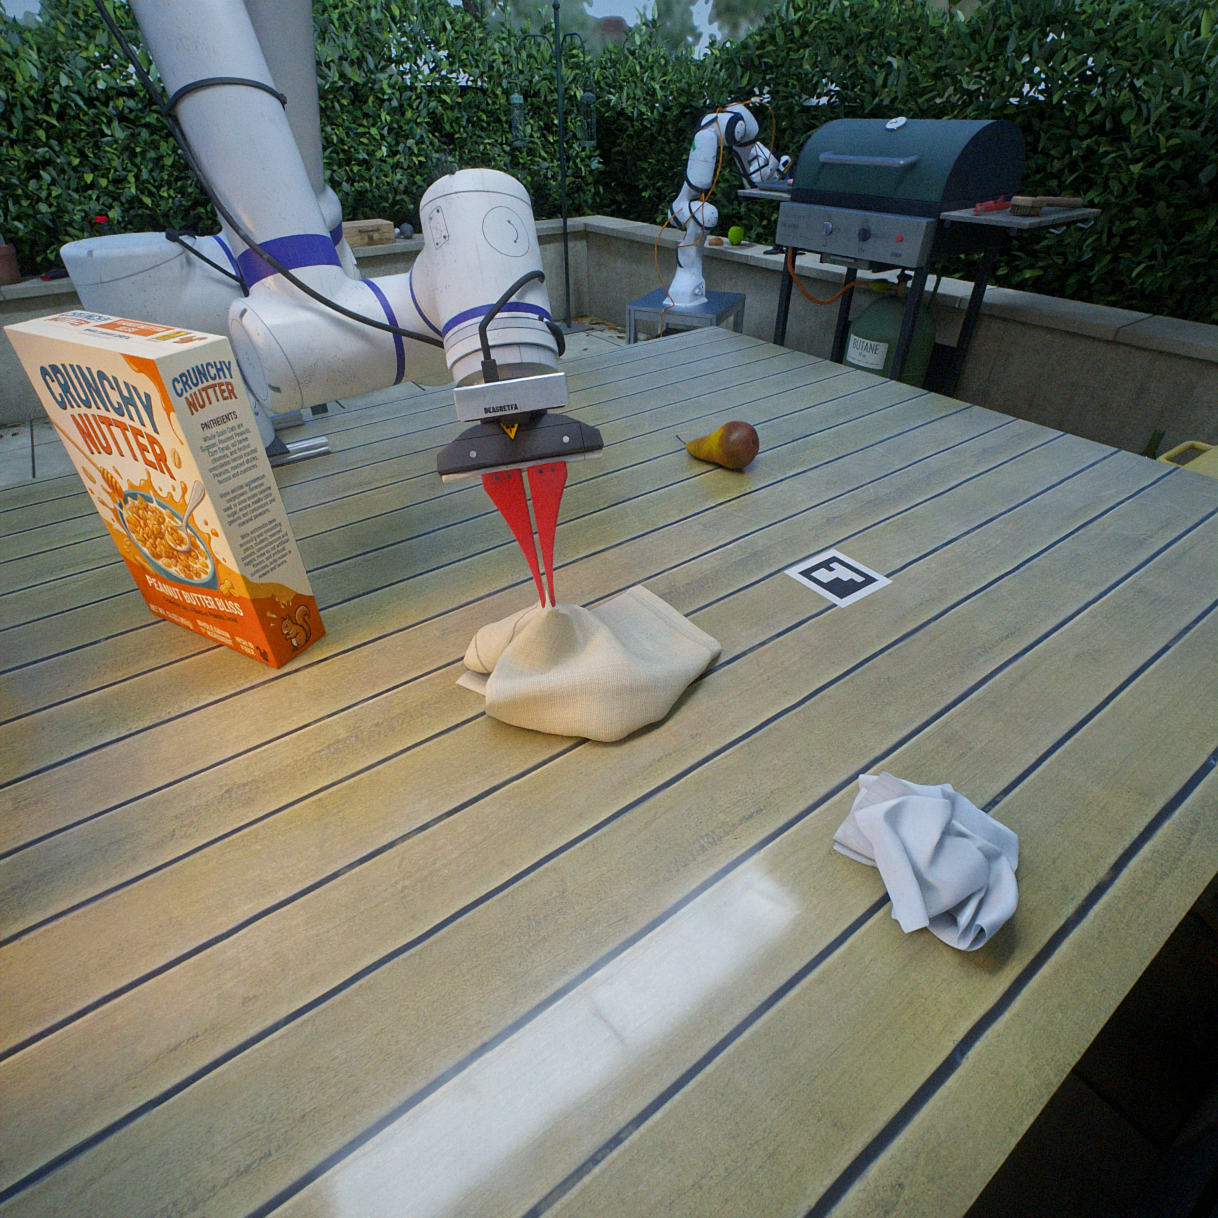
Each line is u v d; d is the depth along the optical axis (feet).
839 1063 1.284
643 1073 1.275
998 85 8.326
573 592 2.527
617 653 1.960
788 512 2.994
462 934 1.492
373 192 12.484
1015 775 1.821
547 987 1.401
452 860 1.638
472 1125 1.213
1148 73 7.327
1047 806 1.741
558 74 11.500
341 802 1.779
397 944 1.476
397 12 11.692
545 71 13.244
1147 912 1.512
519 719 1.921
